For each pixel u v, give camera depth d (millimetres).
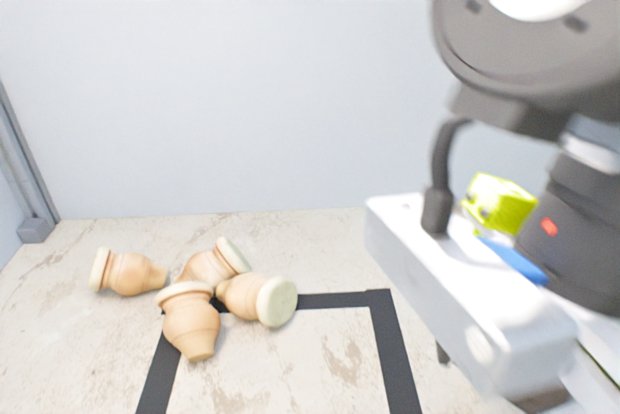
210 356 547
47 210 798
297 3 639
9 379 527
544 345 110
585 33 77
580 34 78
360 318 608
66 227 824
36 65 672
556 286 153
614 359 124
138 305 641
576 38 78
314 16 651
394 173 815
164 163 784
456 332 127
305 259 723
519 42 88
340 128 759
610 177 139
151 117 733
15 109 712
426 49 685
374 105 737
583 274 147
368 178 819
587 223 146
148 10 635
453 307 127
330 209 850
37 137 744
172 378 529
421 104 738
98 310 633
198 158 781
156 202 831
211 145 768
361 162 799
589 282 147
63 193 812
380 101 733
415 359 543
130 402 500
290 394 506
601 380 128
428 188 152
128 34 653
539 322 113
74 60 671
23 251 761
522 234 172
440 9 105
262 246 757
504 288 127
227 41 667
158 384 521
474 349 118
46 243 781
